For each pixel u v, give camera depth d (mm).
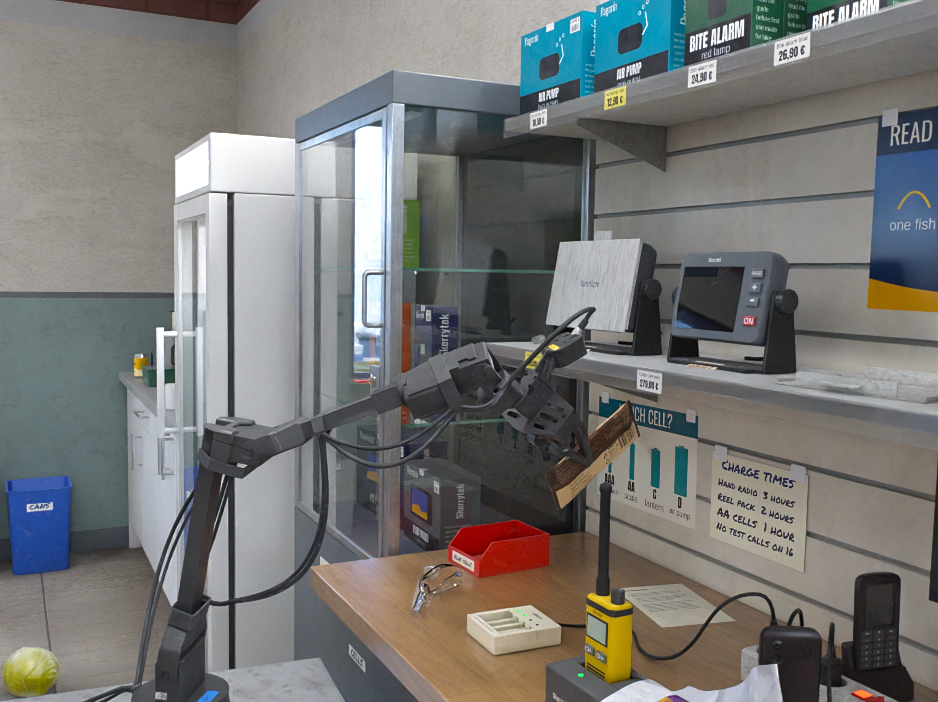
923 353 1210
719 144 1558
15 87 4386
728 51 1235
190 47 4721
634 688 1054
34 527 4312
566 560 1731
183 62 4712
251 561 2501
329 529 2082
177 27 4685
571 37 1570
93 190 4573
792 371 1281
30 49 4401
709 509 1587
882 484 1281
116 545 4752
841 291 1327
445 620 1421
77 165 4532
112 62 4564
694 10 1292
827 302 1350
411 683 1255
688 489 1634
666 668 1260
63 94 4479
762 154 1459
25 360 4500
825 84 1286
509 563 1651
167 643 1168
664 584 1606
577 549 1802
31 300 4490
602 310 1579
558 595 1541
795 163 1399
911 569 1241
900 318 1240
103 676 3257
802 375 1117
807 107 1376
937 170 1185
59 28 4448
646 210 1736
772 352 1262
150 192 4692
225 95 4817
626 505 1801
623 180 1788
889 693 1166
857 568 1312
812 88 1314
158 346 2836
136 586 4185
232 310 2436
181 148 4742
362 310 1740
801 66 1180
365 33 3118
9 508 4265
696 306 1381
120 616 3821
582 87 1551
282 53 4041
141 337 4730
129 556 4620
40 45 4418
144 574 4352
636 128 1638
